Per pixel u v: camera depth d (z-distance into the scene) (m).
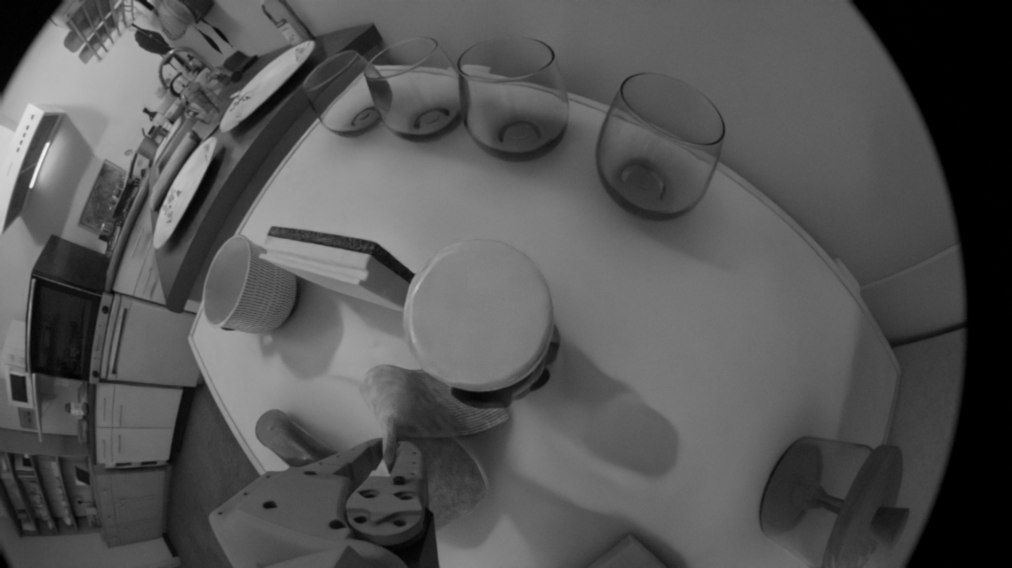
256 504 0.054
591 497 0.175
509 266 0.072
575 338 0.201
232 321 0.204
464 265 0.076
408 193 0.265
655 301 0.187
